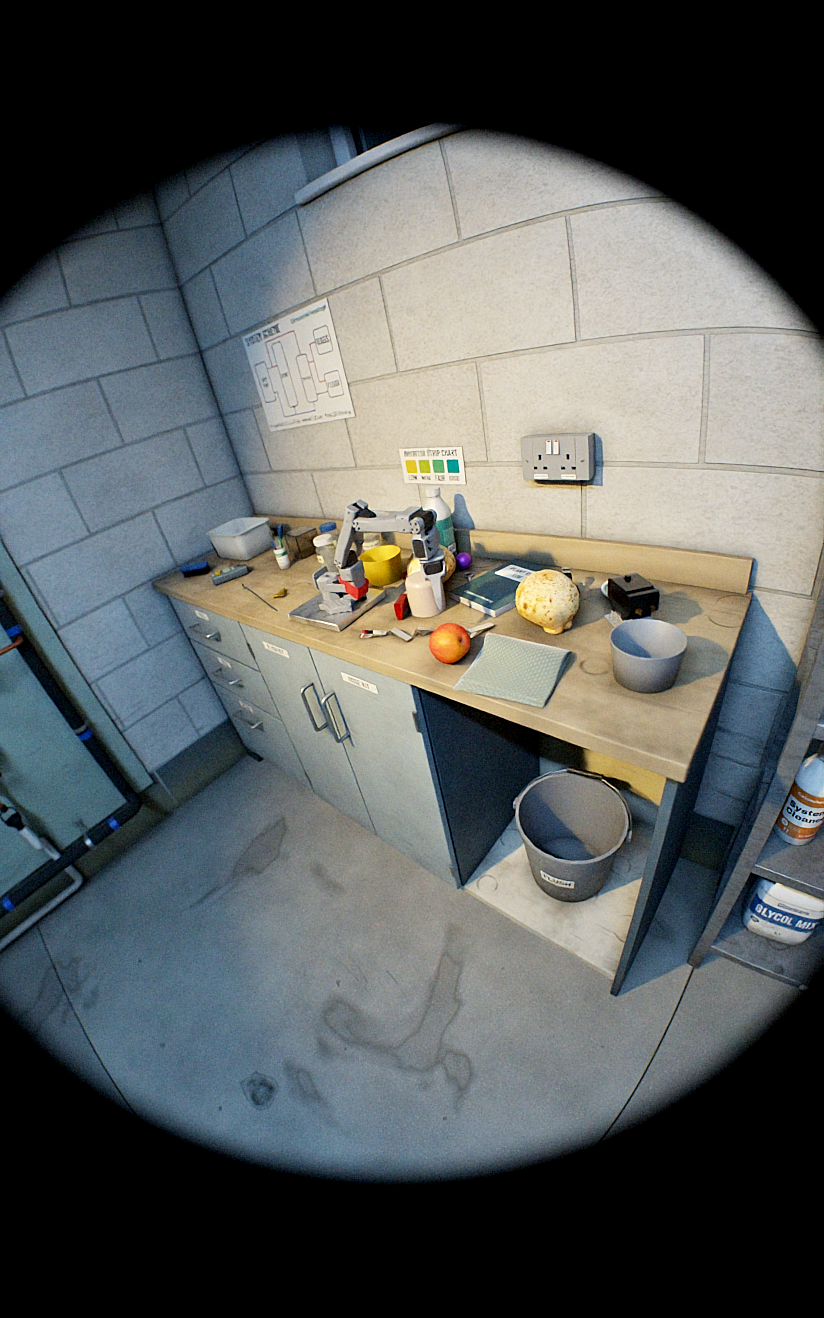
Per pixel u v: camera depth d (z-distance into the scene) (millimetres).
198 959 1338
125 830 1748
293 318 1190
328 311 1107
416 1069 1005
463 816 1160
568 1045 980
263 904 1468
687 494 816
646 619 697
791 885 740
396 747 1041
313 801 1802
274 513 1769
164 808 1859
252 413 1531
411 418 1134
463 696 766
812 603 757
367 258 962
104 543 1474
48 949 1422
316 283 1084
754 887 958
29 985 1303
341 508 1493
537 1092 910
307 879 1518
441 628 798
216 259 1248
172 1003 1229
